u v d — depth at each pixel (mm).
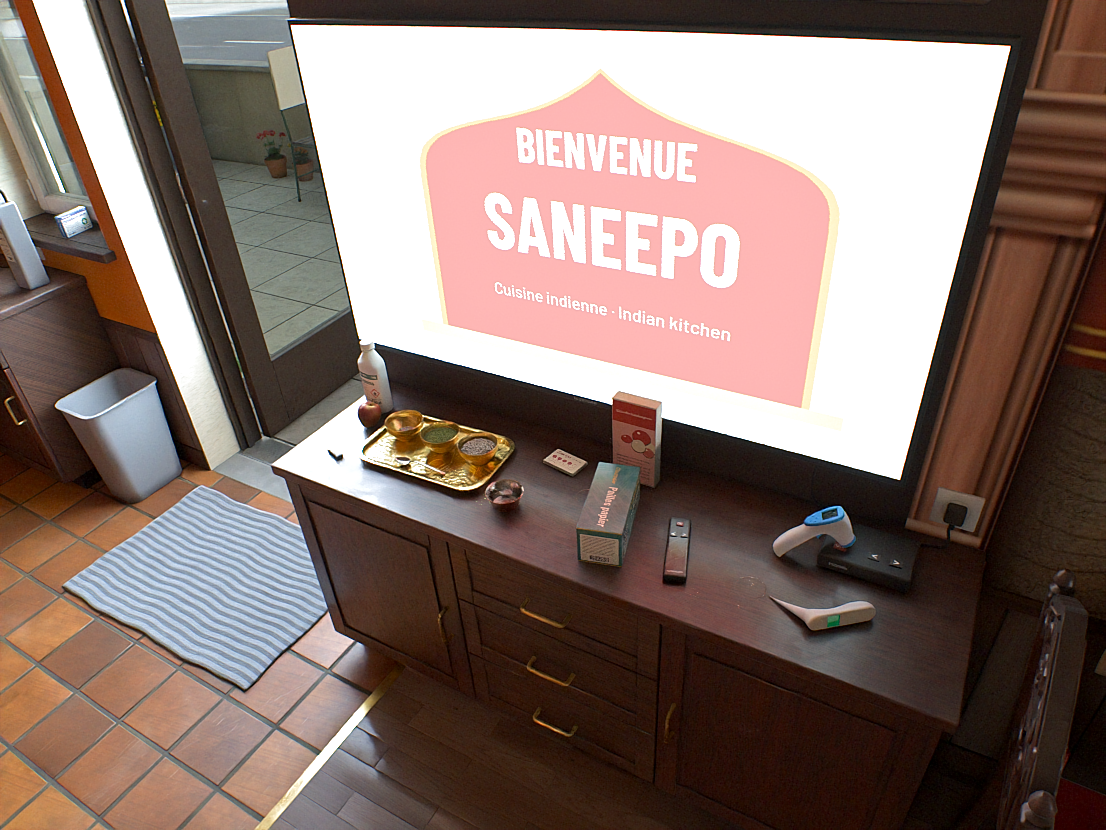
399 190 1666
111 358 2865
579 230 1491
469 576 1675
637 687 1579
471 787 1864
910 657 1285
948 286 1201
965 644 1300
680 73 1235
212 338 2805
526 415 1929
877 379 1344
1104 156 1057
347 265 1878
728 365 1484
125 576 2518
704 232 1362
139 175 2439
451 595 1755
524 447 1836
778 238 1300
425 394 2056
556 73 1342
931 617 1352
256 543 2620
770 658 1309
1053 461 1322
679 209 1363
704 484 1689
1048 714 909
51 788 1905
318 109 1659
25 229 2526
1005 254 1190
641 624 1461
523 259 1597
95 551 2635
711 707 1491
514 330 1715
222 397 2951
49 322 2629
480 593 1692
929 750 1256
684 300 1456
